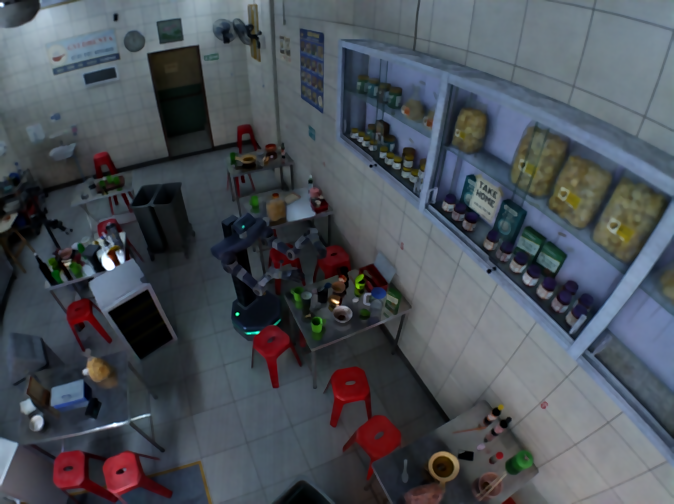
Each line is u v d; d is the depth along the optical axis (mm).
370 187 2847
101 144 5596
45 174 5341
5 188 4001
